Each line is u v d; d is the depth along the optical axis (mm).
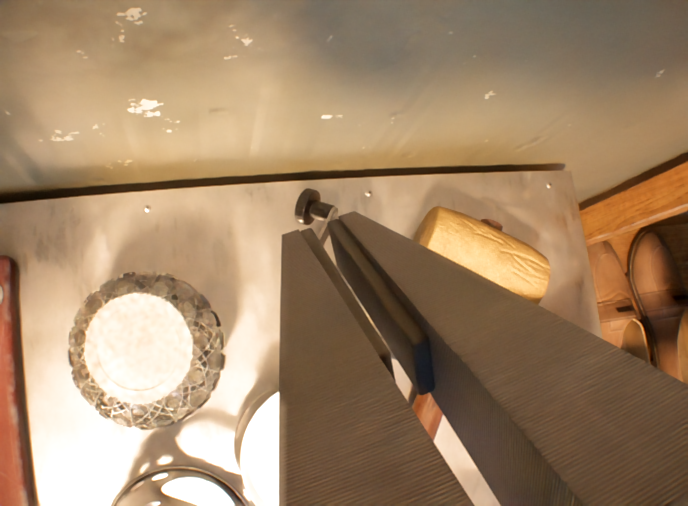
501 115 382
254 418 331
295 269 71
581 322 466
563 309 464
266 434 333
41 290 374
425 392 60
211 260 407
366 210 442
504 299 55
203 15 226
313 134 380
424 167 483
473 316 54
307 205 405
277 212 425
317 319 60
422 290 60
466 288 59
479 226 401
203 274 403
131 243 396
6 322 346
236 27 239
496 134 420
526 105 368
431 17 250
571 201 489
